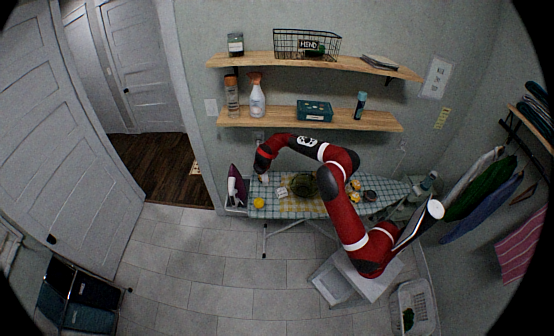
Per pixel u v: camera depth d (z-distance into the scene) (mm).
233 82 892
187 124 1224
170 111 2942
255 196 1191
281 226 1945
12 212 450
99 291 908
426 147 1288
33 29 472
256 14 783
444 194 1266
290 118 1015
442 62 796
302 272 1562
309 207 1120
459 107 990
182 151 2851
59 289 626
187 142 3015
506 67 520
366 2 685
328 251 1704
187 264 1601
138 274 1443
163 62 2337
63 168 969
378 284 779
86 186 1208
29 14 381
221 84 1049
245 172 1557
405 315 967
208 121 1228
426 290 1038
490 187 635
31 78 589
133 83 2565
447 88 914
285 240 1823
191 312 1244
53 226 795
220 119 1019
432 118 1094
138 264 1525
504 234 526
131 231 1786
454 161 1171
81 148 1166
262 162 959
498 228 597
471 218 614
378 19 733
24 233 563
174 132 3236
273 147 961
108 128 3194
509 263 326
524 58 337
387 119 1026
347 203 605
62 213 909
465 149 1040
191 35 851
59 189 914
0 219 361
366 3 689
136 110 2911
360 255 592
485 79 750
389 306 1170
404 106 1062
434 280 1113
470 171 670
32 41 503
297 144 894
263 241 1820
